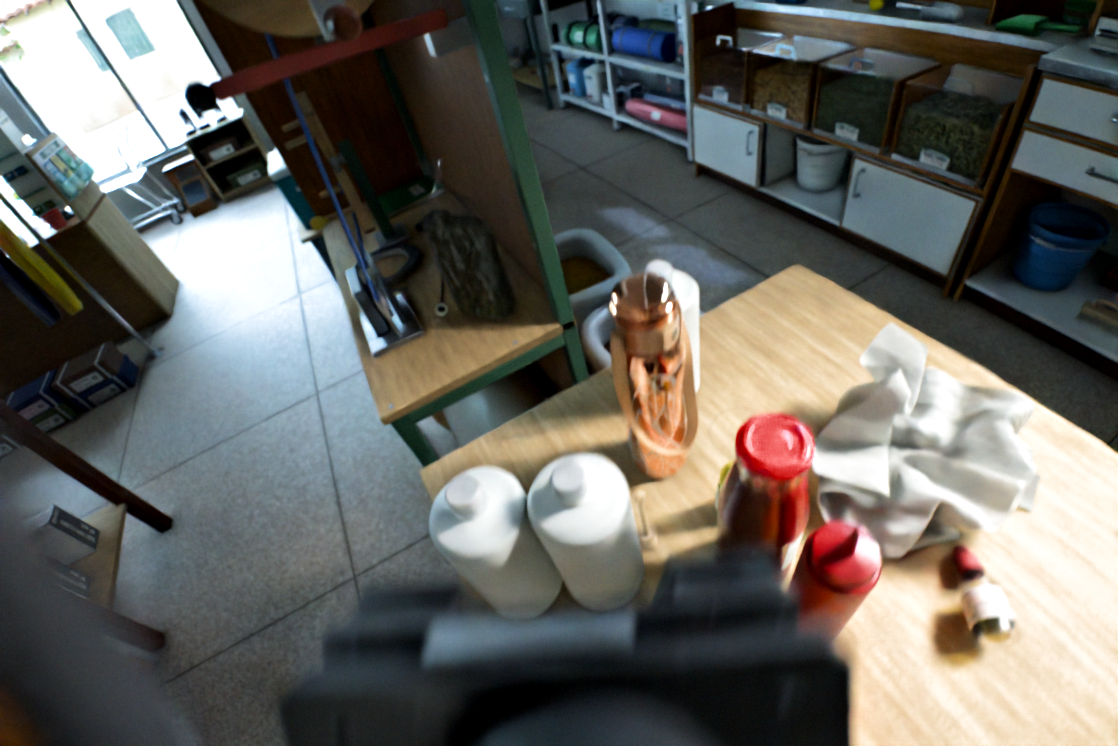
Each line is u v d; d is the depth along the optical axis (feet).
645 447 1.831
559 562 1.411
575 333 2.973
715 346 2.434
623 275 4.433
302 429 6.724
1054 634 1.342
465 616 0.326
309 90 4.011
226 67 13.405
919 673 1.363
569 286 4.851
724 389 2.239
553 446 2.203
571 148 11.687
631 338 1.463
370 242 4.121
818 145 7.845
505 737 0.244
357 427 6.542
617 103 11.497
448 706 0.264
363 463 6.082
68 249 8.350
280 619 4.831
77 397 7.940
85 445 7.494
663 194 9.285
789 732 0.266
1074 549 1.484
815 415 2.049
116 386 8.216
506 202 2.906
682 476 1.977
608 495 1.334
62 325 8.967
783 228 7.811
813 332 2.373
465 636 0.302
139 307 9.553
